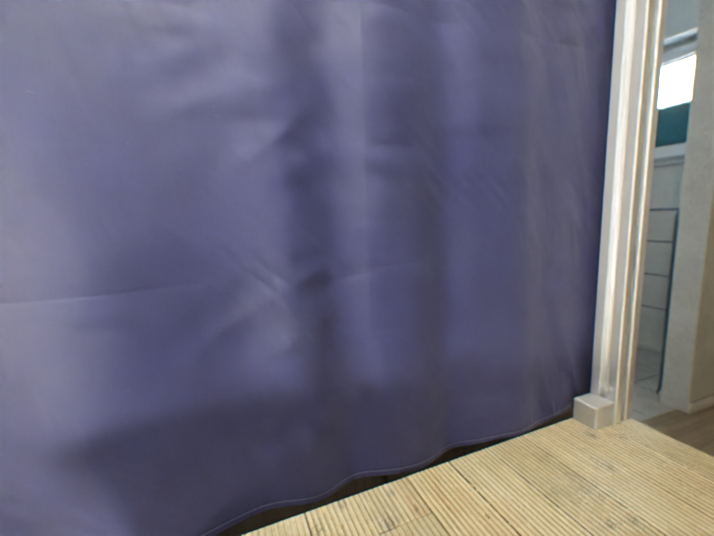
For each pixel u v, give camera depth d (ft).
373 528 1.226
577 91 1.604
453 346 1.542
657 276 8.058
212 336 1.153
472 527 1.214
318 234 1.242
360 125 1.231
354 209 1.278
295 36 1.122
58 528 1.057
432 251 1.419
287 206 1.166
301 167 1.177
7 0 0.845
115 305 1.007
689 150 5.468
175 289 1.082
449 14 1.314
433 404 1.512
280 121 1.124
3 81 0.862
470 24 1.332
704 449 4.959
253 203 1.138
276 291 1.196
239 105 1.085
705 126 5.262
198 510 1.186
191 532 1.179
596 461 1.501
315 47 1.162
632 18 1.526
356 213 1.281
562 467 1.475
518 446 1.617
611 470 1.446
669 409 5.938
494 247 1.505
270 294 1.194
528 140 1.501
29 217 0.915
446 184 1.415
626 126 1.589
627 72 1.564
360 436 1.434
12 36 0.856
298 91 1.146
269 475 1.302
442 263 1.460
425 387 1.469
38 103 0.888
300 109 1.156
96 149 0.949
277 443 1.287
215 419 1.188
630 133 1.551
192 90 1.040
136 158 0.996
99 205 0.965
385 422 1.431
